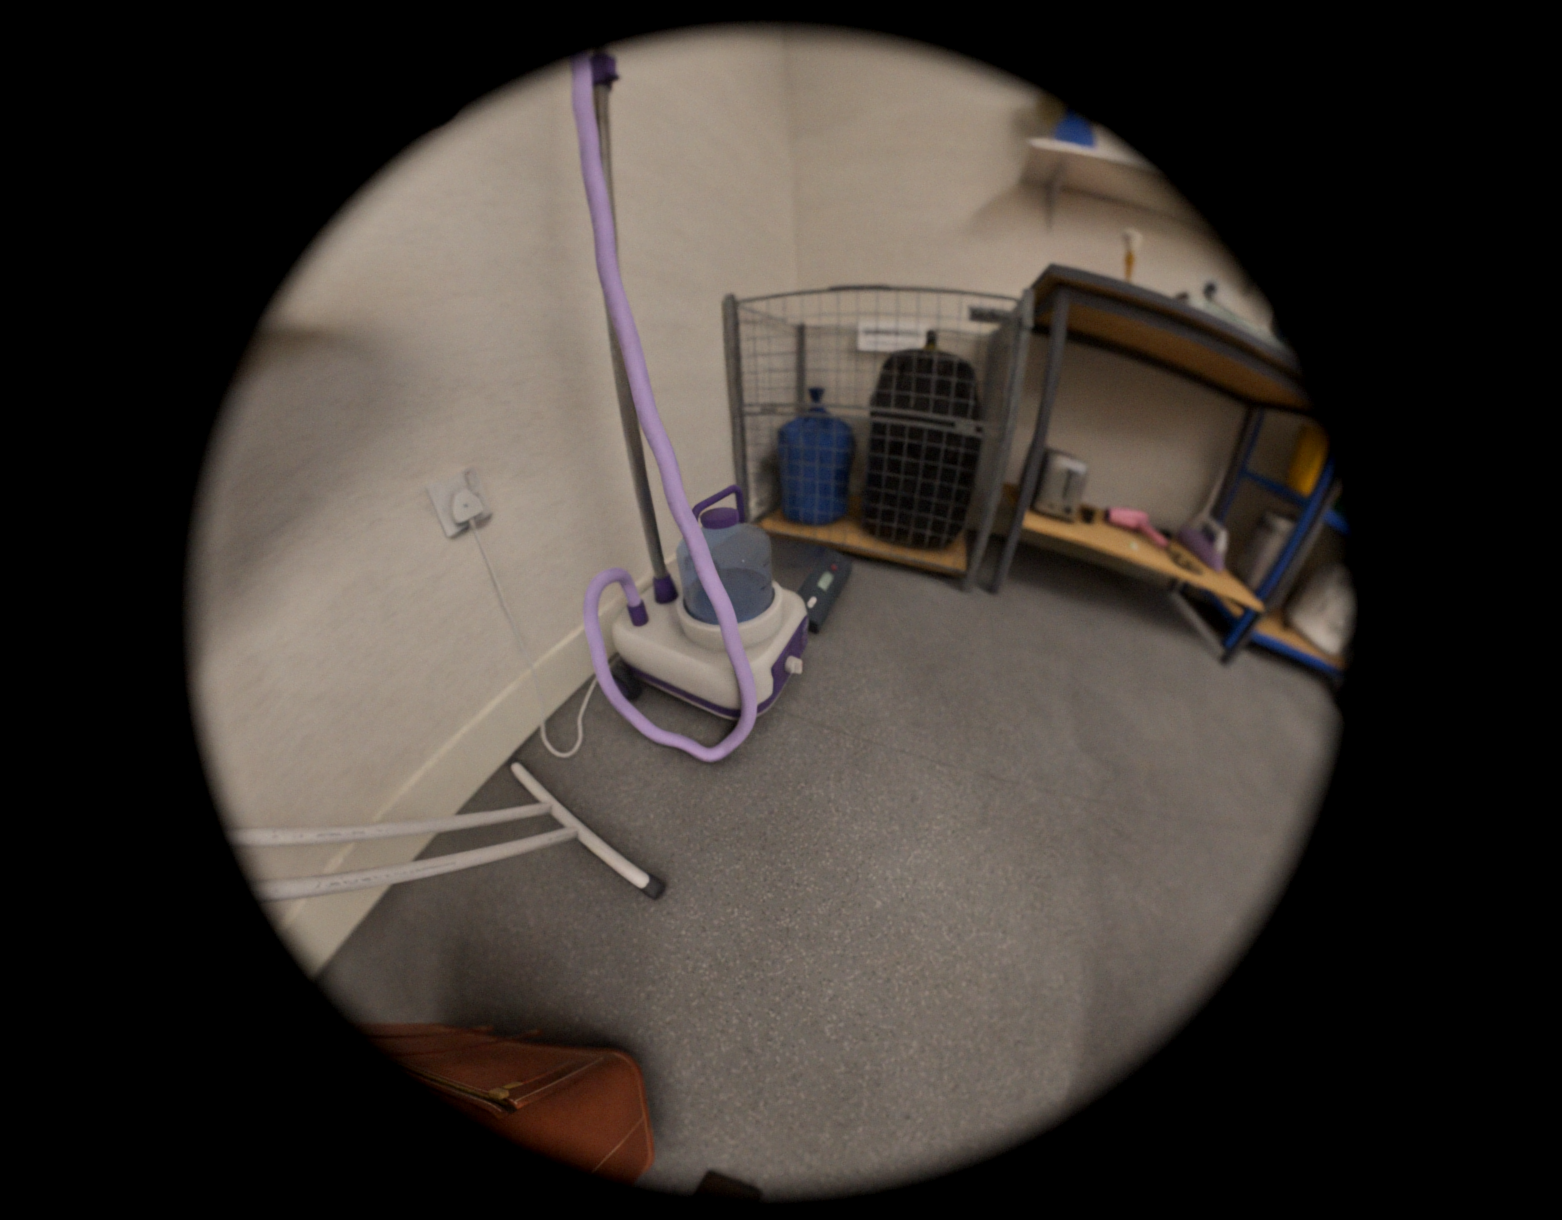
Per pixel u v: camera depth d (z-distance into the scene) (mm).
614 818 454
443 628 394
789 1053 200
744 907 355
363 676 278
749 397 1016
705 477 942
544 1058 126
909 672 689
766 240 772
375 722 296
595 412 552
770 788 504
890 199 670
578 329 442
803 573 883
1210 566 570
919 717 595
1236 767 314
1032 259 605
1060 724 532
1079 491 704
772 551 989
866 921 329
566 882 361
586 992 241
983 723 565
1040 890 309
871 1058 186
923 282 838
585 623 443
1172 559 588
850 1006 242
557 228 304
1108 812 367
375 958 169
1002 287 721
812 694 659
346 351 157
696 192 475
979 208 570
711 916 344
